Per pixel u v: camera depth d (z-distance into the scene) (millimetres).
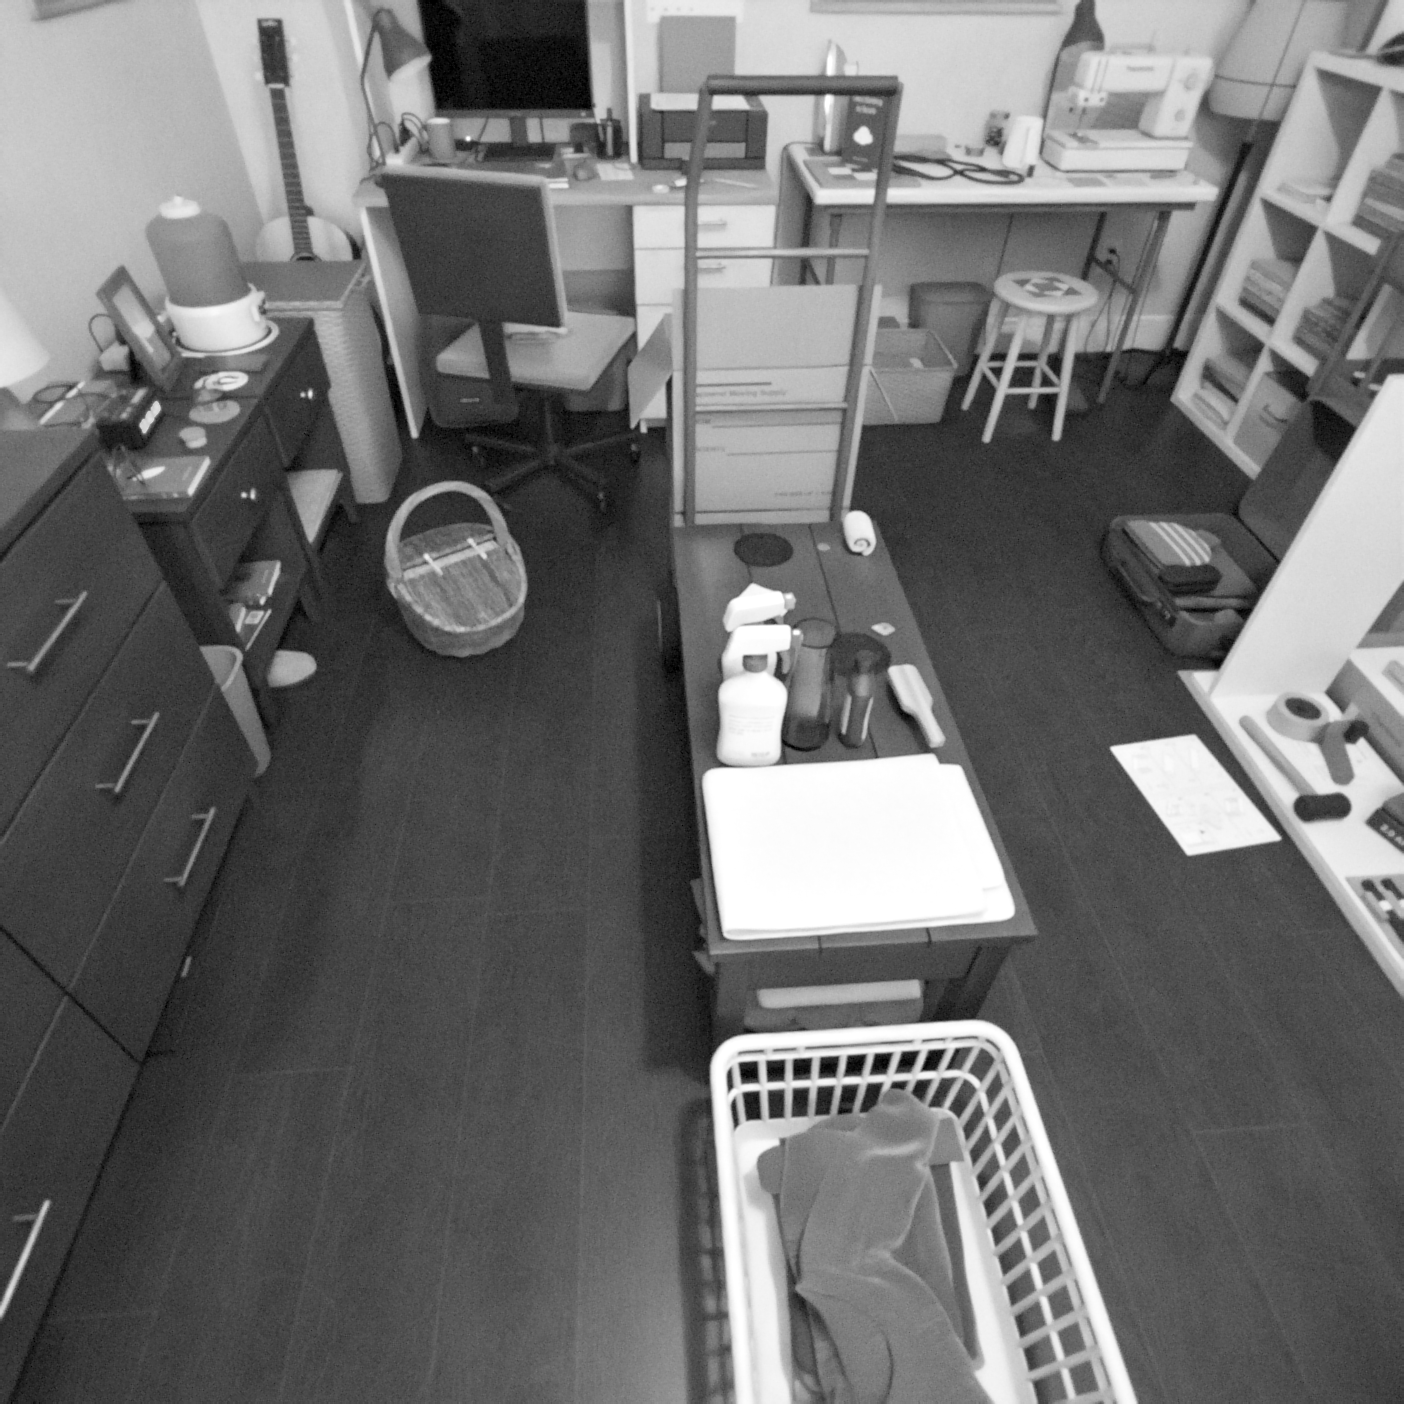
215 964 1544
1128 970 1557
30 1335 1067
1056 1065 1432
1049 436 3012
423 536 2218
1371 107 2587
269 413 1920
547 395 2564
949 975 1204
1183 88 2566
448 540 2173
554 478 2768
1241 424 2881
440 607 2015
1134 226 3235
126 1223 1251
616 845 1741
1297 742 1938
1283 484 2399
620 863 1710
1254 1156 1334
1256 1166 1324
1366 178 2408
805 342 1749
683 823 1782
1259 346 3080
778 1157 1236
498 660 2137
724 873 1118
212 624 1730
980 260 3280
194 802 1500
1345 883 1671
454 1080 1403
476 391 2882
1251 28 2644
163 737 1413
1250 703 2029
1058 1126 1362
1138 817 1808
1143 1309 1191
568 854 1724
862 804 1208
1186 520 2459
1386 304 2299
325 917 1615
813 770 1250
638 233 2538
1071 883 1688
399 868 1695
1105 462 2885
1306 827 1768
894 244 3219
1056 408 2929
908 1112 1244
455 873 1688
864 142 2621
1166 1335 1170
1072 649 2193
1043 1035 1468
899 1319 1057
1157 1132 1358
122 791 1298
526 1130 1349
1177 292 3416
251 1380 1124
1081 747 1950
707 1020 1480
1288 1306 1195
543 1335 1162
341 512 2610
